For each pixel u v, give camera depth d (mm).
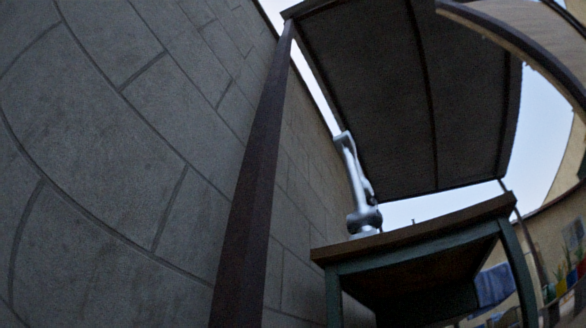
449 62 1781
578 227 3456
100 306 210
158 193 372
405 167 2949
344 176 2177
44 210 177
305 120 1477
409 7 1467
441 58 1782
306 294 759
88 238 232
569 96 247
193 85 543
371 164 2990
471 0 1275
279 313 580
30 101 162
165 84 450
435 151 2588
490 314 3738
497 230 475
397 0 1482
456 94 2017
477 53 1632
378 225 723
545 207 3925
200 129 529
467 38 1559
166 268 337
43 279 143
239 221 410
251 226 392
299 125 1314
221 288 331
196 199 455
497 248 4594
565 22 292
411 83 2051
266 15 1340
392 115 2370
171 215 384
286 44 1122
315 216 1090
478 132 2309
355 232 754
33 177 168
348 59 1980
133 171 334
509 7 560
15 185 134
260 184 465
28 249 135
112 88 320
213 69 650
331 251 650
